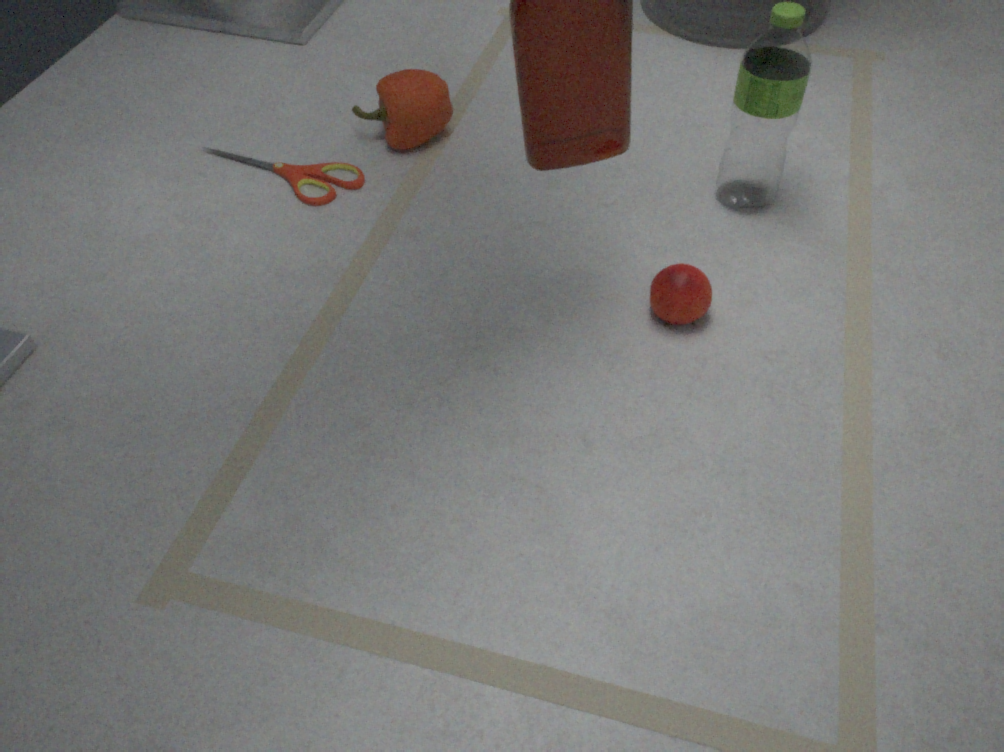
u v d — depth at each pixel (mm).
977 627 642
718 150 1041
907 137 1055
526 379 802
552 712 601
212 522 702
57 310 863
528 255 917
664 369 810
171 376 806
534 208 969
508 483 726
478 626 642
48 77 1150
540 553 682
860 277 892
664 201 977
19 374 808
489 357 820
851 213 960
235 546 687
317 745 587
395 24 1247
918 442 753
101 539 692
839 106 1101
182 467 738
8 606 655
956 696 609
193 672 621
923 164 1019
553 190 991
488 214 962
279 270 902
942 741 589
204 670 622
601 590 661
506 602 655
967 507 710
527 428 764
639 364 814
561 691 610
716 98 1116
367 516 705
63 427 767
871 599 656
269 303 870
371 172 1014
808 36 1218
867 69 1159
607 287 884
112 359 820
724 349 826
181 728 595
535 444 753
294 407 781
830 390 792
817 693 610
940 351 824
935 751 585
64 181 1002
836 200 976
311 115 1093
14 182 1000
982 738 591
